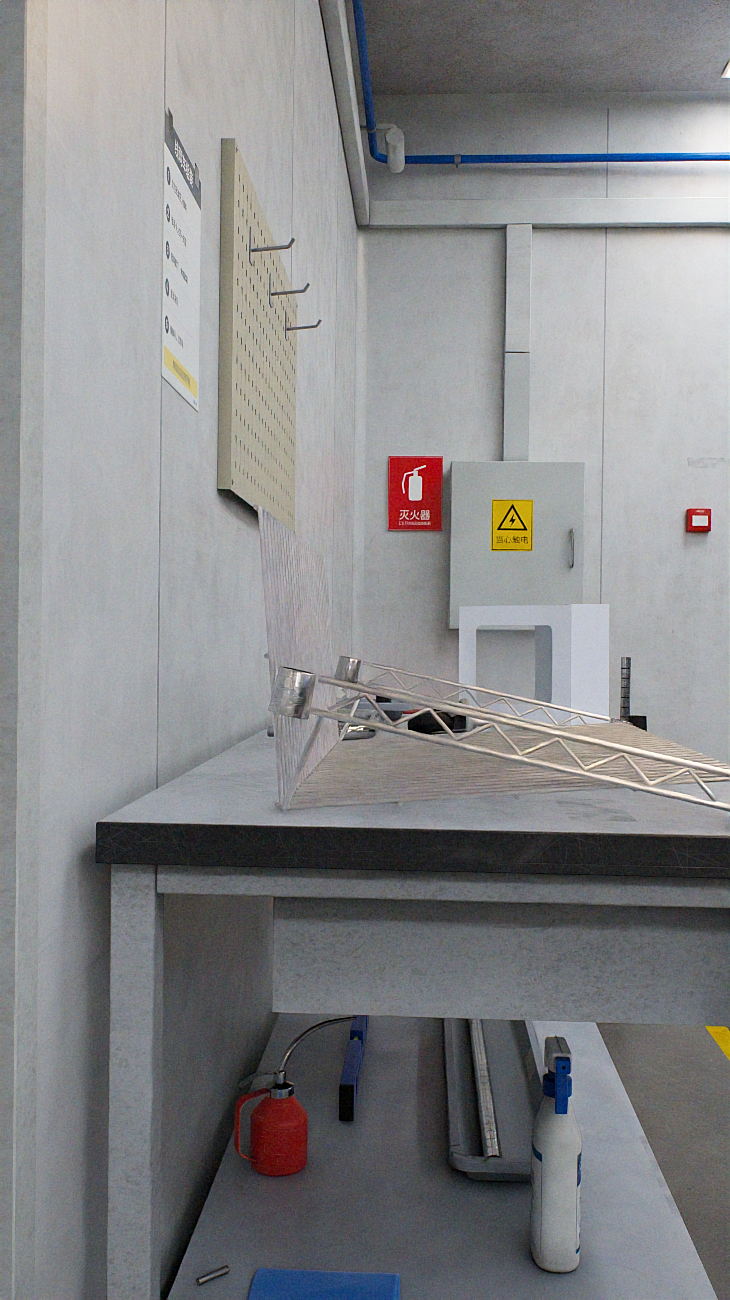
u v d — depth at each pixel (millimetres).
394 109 4665
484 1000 1086
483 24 4084
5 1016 853
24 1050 871
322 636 1569
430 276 4665
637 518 4628
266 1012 2256
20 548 850
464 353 4660
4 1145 854
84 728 1023
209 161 1561
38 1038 912
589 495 4638
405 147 4429
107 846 983
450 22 4074
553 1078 1342
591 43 4204
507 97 4617
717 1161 2025
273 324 2073
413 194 4665
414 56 4315
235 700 1836
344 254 4011
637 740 1405
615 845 959
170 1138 1401
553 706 1708
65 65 945
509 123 4641
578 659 2152
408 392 4674
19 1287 867
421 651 4681
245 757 1524
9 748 851
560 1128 1321
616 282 4623
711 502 4611
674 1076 2419
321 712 1013
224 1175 1544
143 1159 1014
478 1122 1713
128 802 1179
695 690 4622
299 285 2650
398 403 4677
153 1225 1024
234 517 1802
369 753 1472
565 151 4630
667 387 4616
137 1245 1015
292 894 1006
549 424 4644
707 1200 1882
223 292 1646
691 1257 1354
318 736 1403
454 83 4520
